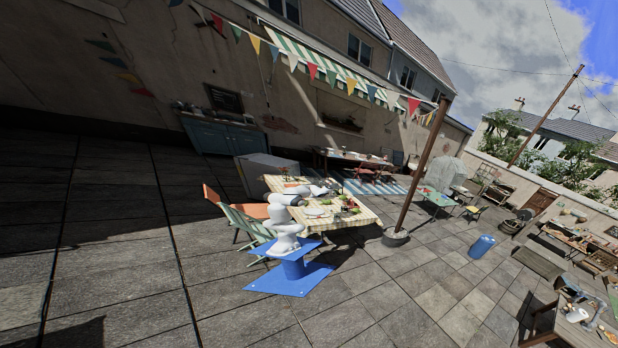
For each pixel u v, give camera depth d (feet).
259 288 5.312
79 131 7.859
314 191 5.051
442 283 8.342
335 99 12.814
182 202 6.905
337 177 14.035
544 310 8.200
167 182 7.467
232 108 10.104
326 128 13.677
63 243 4.568
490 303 8.379
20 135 6.802
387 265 8.033
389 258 8.460
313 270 6.454
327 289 6.078
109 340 3.560
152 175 7.491
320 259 7.000
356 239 8.746
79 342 3.415
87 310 3.789
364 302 6.167
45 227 4.711
